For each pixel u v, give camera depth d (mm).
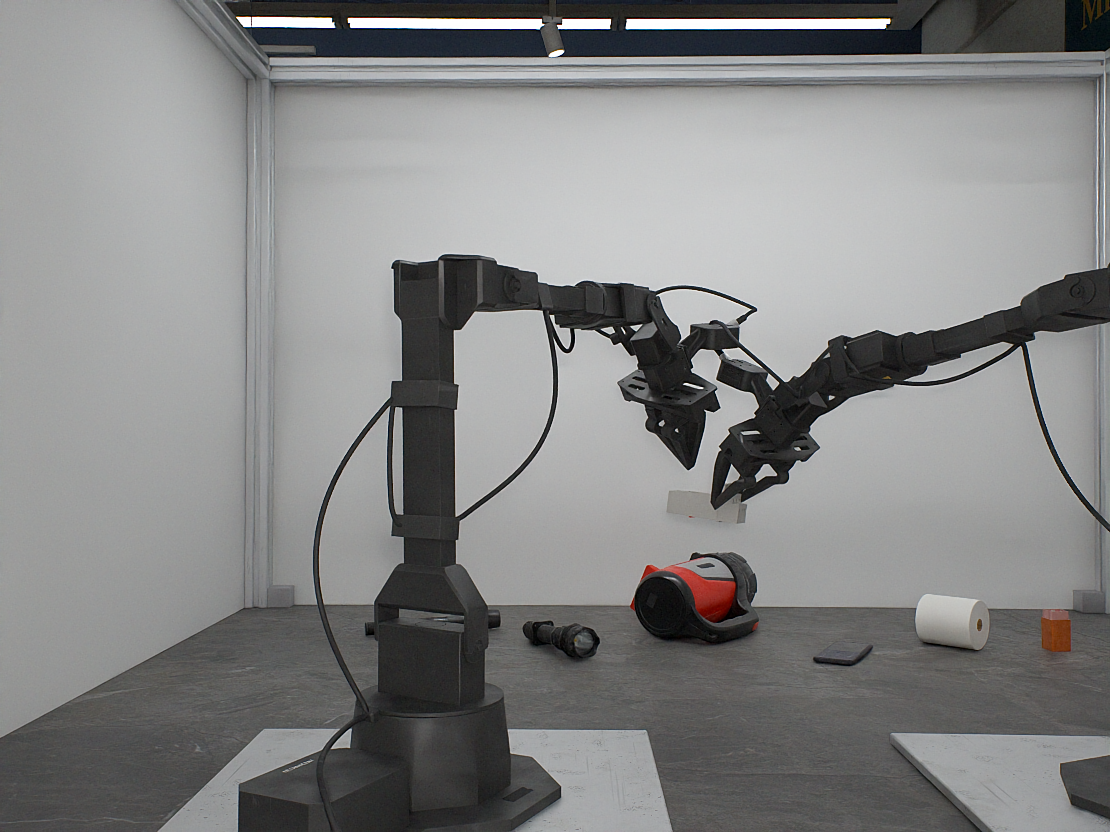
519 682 1341
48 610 1202
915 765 1004
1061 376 1932
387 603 904
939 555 1930
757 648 1558
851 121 1945
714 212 1947
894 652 1536
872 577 1932
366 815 753
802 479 1936
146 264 1472
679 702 1244
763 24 5966
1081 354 1932
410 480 895
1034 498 1929
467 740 843
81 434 1279
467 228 1953
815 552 1934
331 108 1961
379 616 914
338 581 1947
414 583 886
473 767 843
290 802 721
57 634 1223
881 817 877
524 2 6997
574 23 5901
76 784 959
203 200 1698
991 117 1941
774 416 1224
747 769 998
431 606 877
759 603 1934
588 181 1951
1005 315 1005
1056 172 1938
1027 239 1937
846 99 1946
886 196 1942
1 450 1103
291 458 1952
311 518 1950
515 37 6994
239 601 1883
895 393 1936
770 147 1947
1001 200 1939
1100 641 1631
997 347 1935
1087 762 964
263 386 1915
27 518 1155
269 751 1015
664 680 1354
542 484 1944
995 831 820
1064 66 1901
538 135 1954
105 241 1344
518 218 1952
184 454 1615
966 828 855
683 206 1948
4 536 1109
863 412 1937
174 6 1580
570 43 6994
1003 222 1938
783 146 1947
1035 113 1940
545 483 1944
